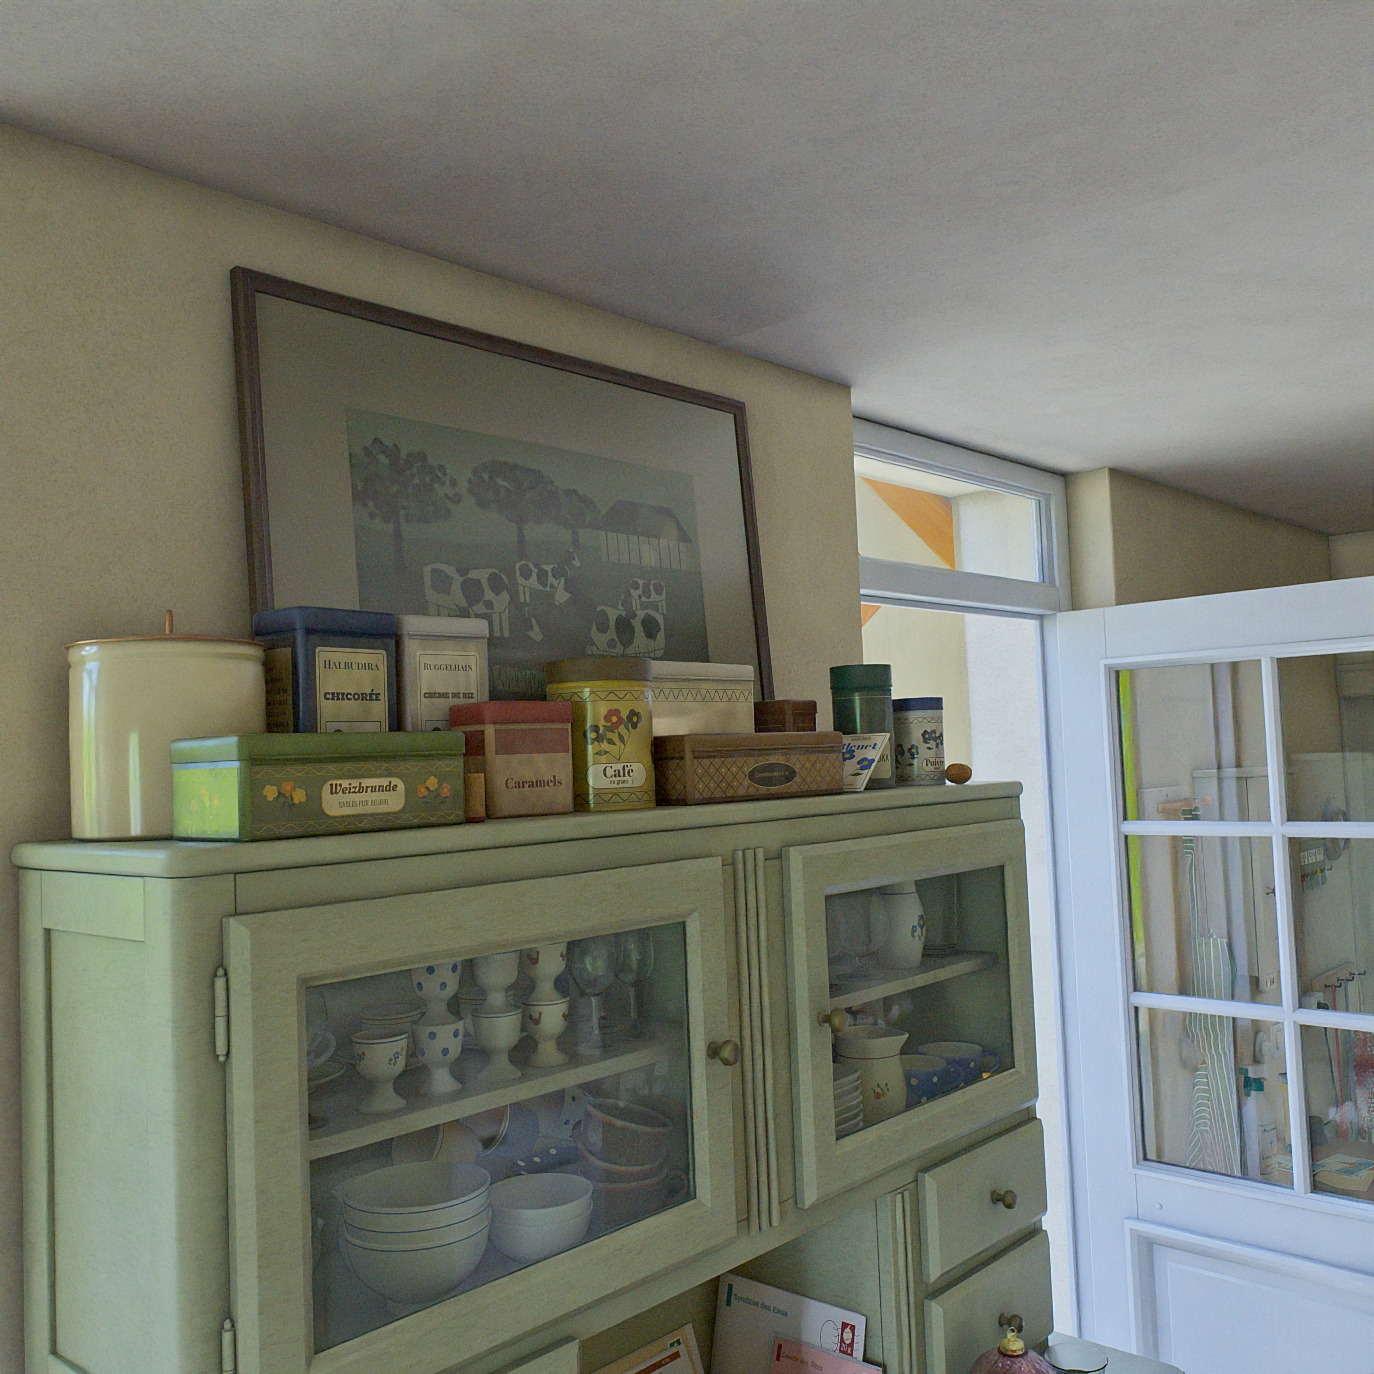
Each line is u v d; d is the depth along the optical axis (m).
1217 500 3.336
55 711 1.191
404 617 1.307
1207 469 2.945
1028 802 3.003
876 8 1.062
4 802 1.154
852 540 2.140
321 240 1.431
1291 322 1.916
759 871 1.426
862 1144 1.504
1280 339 1.996
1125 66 1.169
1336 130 1.310
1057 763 2.886
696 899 1.323
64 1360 1.078
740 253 1.569
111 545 1.239
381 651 1.275
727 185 1.381
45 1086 1.104
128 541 1.251
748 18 1.069
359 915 1.034
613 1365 1.605
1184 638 2.640
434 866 1.115
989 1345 1.676
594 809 1.334
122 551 1.246
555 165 1.319
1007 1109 1.747
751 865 1.414
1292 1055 2.490
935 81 1.182
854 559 2.141
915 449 2.488
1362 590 2.405
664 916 1.290
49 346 1.208
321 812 1.046
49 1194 1.100
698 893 1.326
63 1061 1.093
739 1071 1.386
